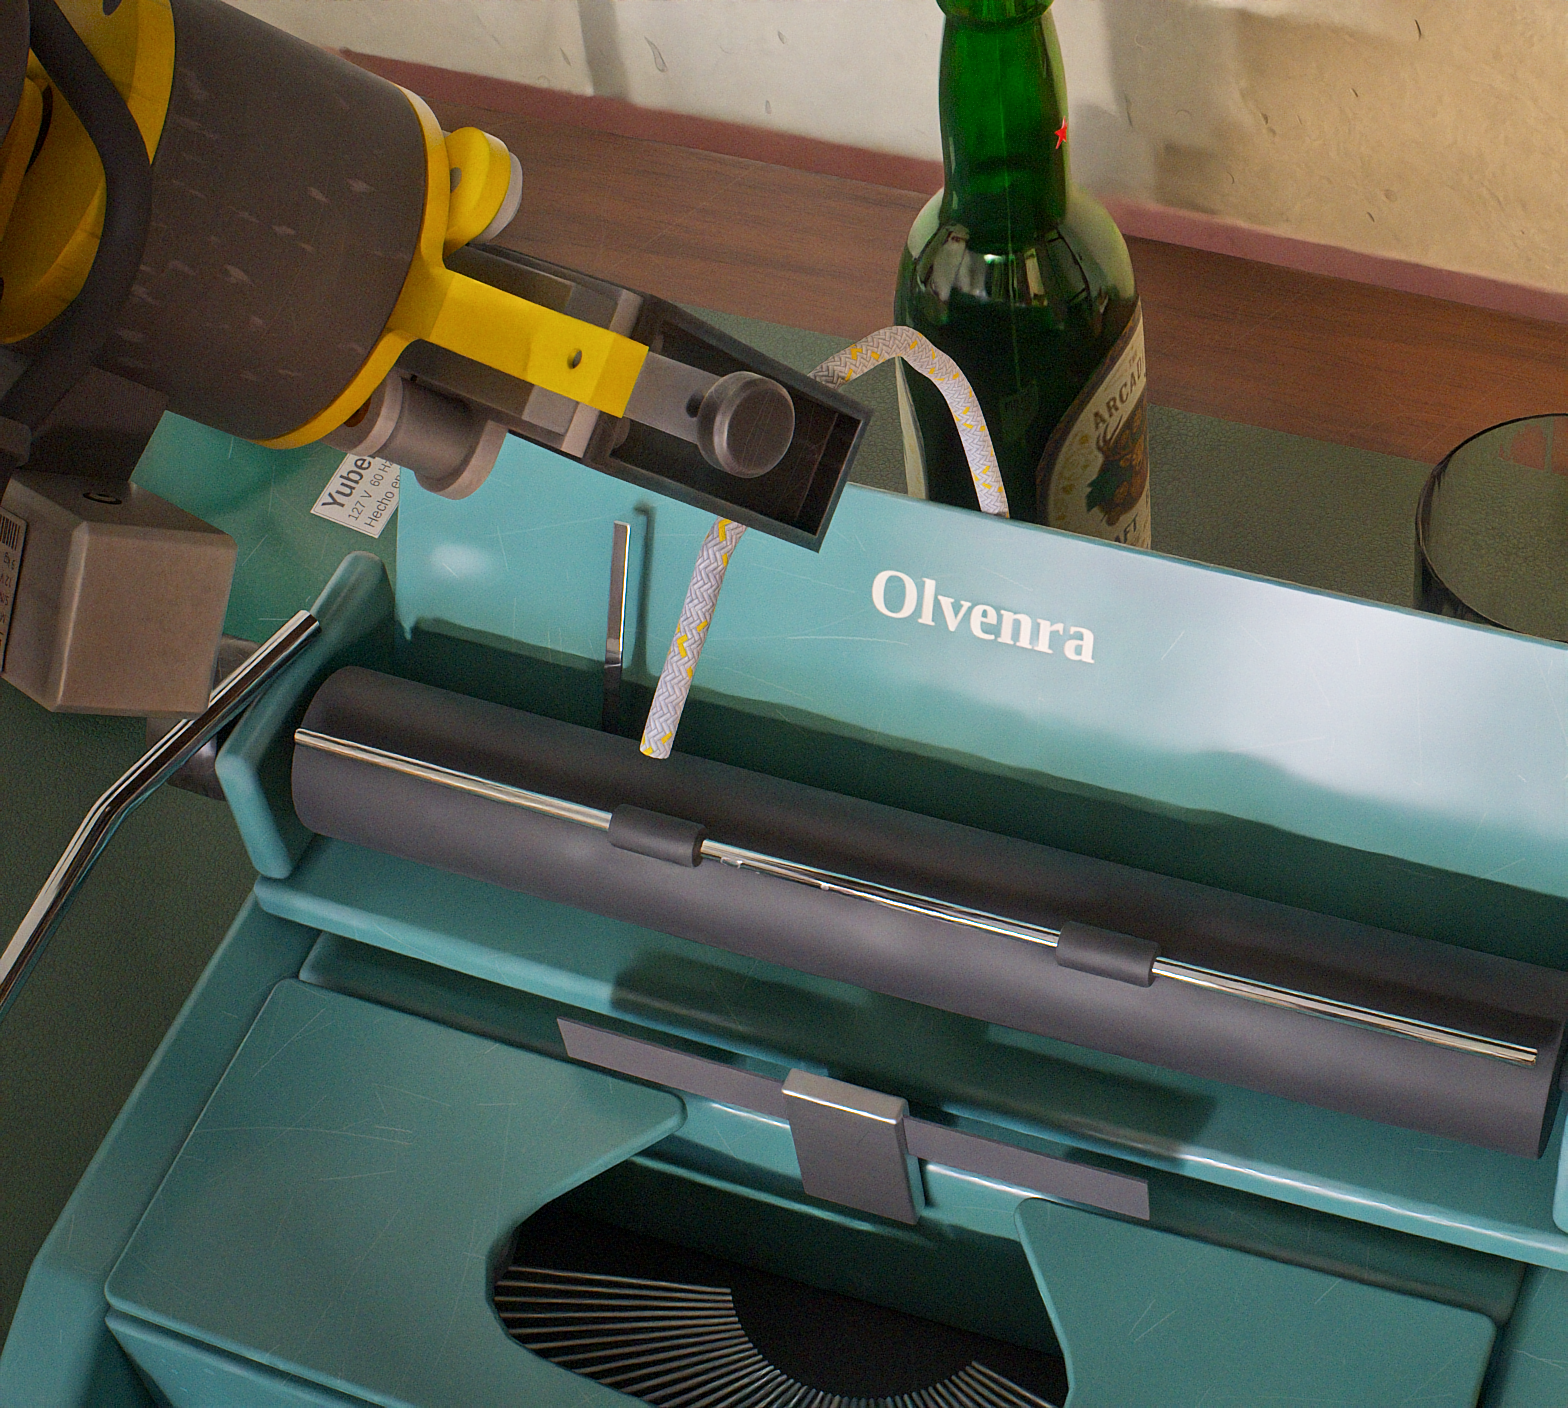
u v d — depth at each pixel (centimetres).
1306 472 83.6
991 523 59.3
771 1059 59.8
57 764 75.9
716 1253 64.5
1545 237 89.1
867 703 61.1
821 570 60.5
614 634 61.1
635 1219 64.5
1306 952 56.3
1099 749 60.1
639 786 58.8
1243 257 93.1
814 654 61.1
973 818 61.2
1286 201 91.0
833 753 61.6
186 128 39.0
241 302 40.3
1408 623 57.8
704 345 46.5
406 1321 55.4
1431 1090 55.5
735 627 61.3
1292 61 87.2
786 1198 61.7
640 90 95.4
